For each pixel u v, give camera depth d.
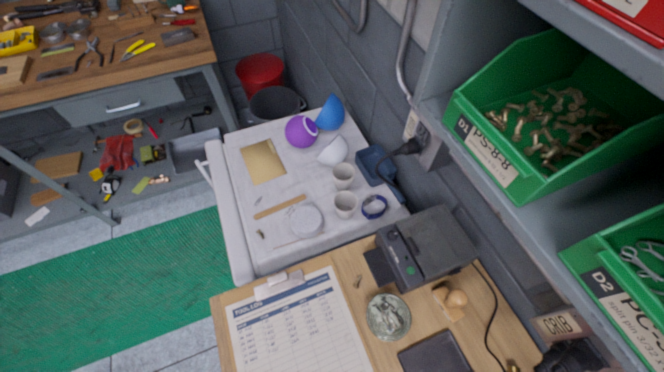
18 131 1.721
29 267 1.551
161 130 1.836
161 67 1.053
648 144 0.237
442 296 0.543
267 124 0.940
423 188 0.742
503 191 0.236
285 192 0.803
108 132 1.829
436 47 0.250
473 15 0.236
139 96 1.148
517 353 0.508
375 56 0.756
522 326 0.531
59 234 1.657
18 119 1.669
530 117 0.269
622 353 0.179
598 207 0.230
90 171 1.670
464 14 0.232
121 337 1.371
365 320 0.538
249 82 1.698
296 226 0.703
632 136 0.190
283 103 1.786
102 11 1.224
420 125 0.554
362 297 0.560
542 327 0.424
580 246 0.189
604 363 0.344
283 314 0.541
